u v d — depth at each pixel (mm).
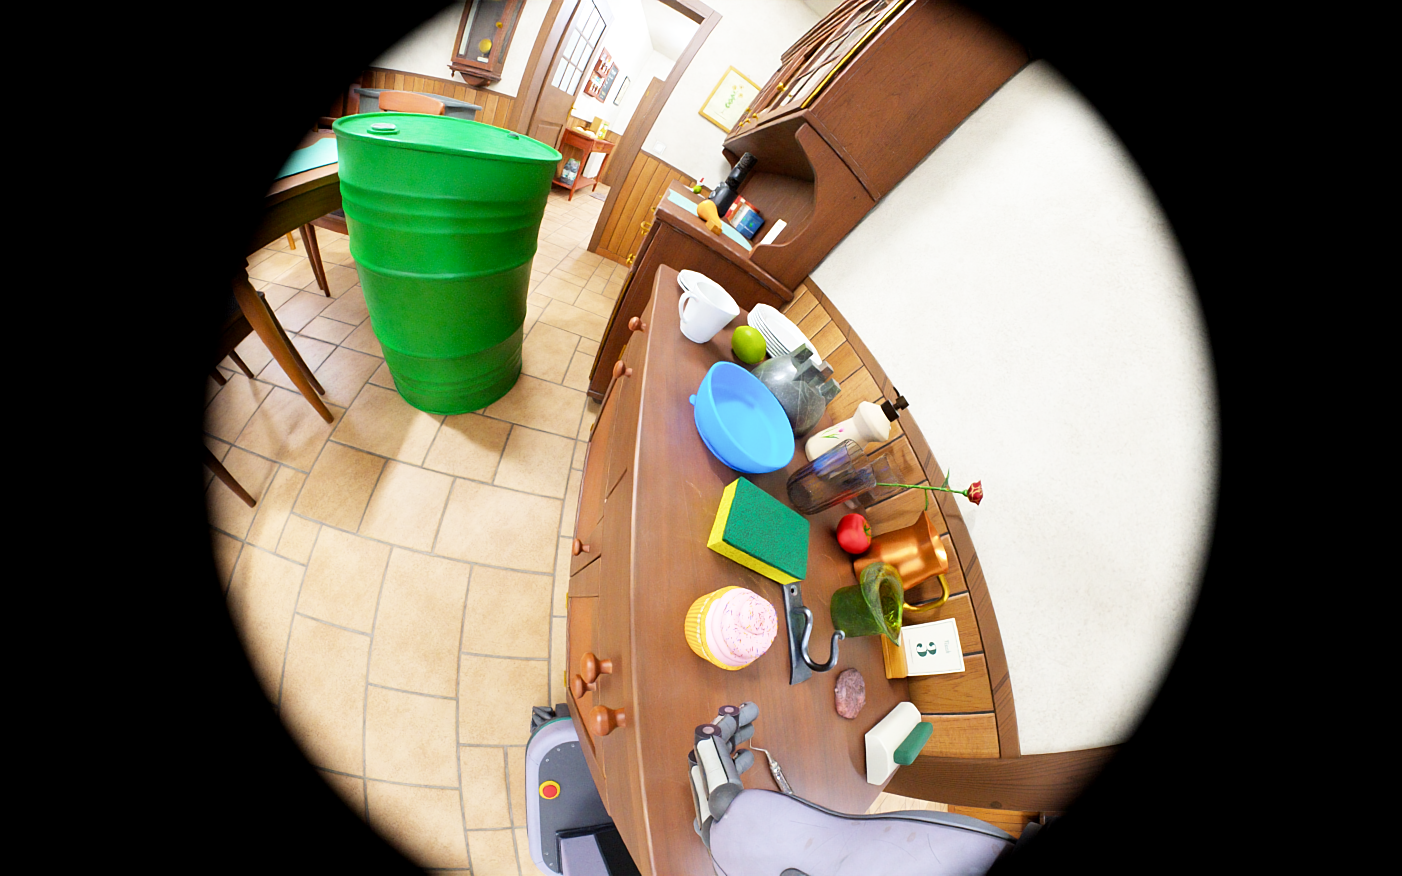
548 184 461
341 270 518
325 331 444
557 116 1186
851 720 195
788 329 612
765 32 591
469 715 372
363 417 514
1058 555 174
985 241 294
